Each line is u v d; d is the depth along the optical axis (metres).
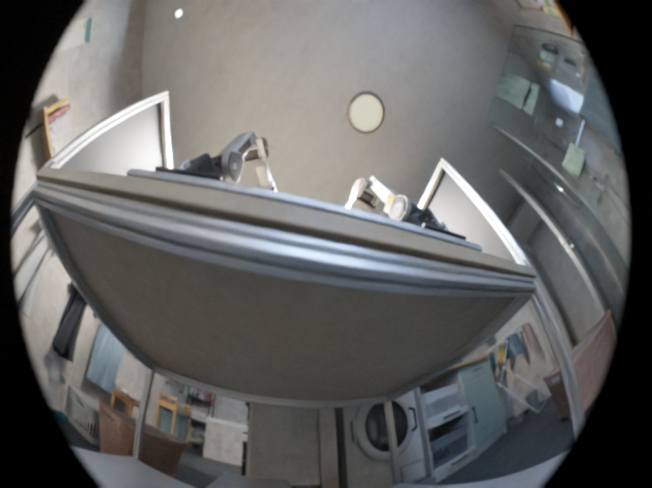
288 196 0.282
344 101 1.460
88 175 0.170
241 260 0.211
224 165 0.359
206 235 0.192
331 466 0.769
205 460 1.598
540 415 0.628
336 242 0.240
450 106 1.426
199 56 1.119
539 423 0.525
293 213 0.238
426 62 1.223
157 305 0.338
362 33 1.130
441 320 0.404
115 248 0.238
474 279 0.268
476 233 0.659
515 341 1.406
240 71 1.258
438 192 0.926
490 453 0.723
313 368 0.529
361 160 1.769
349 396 0.859
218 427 2.240
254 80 1.317
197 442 2.200
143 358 0.631
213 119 1.460
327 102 1.463
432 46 1.132
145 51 0.935
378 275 0.231
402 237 0.268
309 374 0.568
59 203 0.129
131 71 0.902
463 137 1.590
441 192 0.902
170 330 0.410
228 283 0.286
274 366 0.517
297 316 0.343
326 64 1.282
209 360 0.524
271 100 1.428
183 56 1.082
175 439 0.802
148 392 0.610
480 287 0.275
